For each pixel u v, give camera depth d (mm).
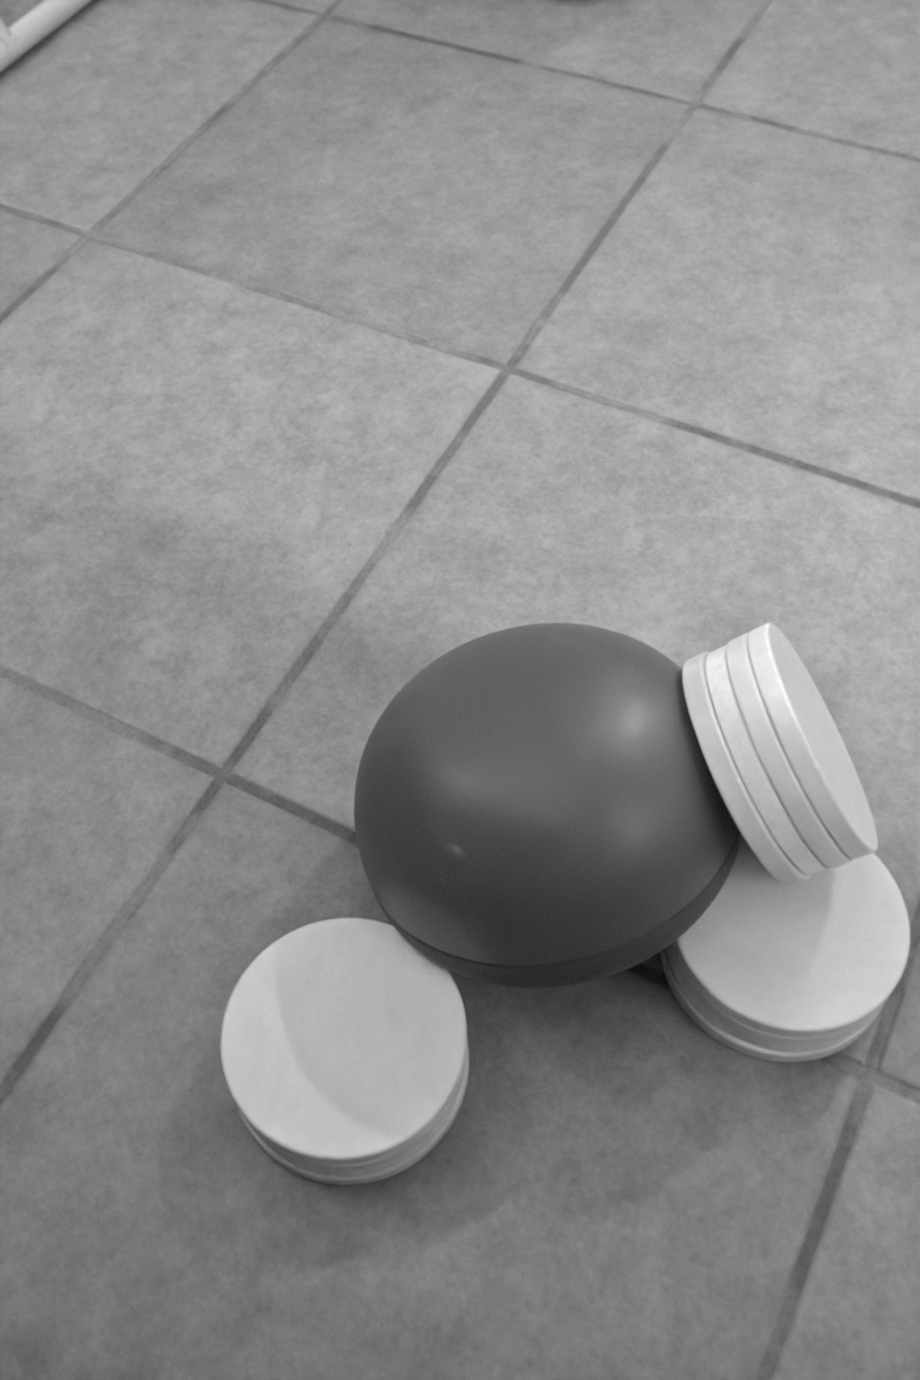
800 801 487
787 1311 495
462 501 749
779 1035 530
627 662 528
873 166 924
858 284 848
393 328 840
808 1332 490
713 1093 545
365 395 804
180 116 997
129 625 705
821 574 707
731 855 523
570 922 487
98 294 873
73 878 617
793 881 517
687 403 789
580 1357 489
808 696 538
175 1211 526
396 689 674
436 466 766
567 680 518
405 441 779
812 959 538
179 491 763
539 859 482
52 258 899
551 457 767
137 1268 514
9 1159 541
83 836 630
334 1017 532
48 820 636
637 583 708
